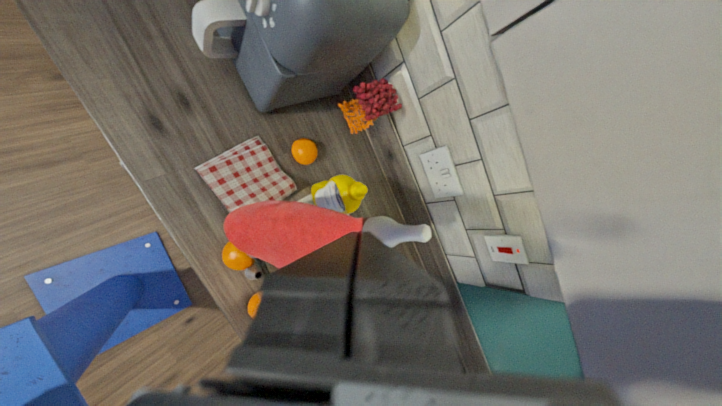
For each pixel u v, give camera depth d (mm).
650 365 170
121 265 1000
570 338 592
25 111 890
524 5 132
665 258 139
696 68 103
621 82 120
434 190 667
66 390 333
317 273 68
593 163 142
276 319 58
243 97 523
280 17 333
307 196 595
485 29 429
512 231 569
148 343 1035
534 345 682
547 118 148
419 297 59
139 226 1057
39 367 321
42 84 923
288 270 70
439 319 56
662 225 133
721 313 133
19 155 871
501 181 533
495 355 821
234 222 328
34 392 316
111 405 948
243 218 311
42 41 349
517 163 493
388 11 394
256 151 521
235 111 509
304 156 573
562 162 153
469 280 742
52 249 896
